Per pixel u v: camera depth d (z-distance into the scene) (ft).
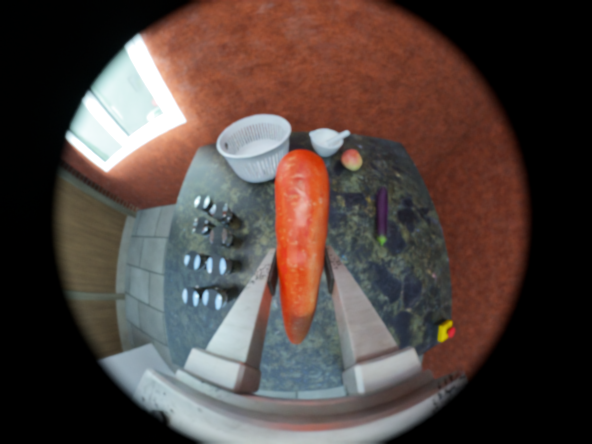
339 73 1.148
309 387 0.733
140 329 2.403
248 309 0.173
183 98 1.203
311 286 0.255
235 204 1.472
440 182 2.581
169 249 1.288
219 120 1.790
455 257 2.066
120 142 1.276
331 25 0.511
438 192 2.717
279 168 0.276
